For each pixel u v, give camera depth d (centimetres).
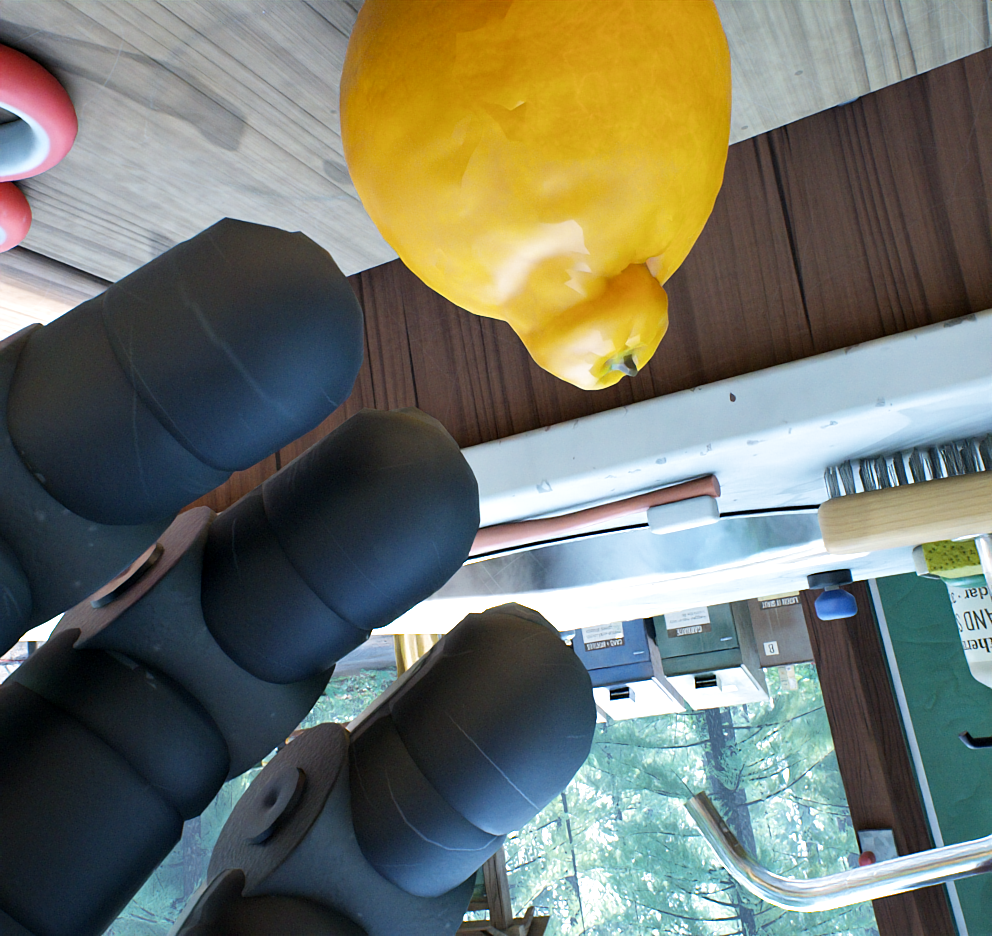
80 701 6.6
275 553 6.9
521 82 15.1
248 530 7.0
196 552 7.1
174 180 24.8
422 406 42.0
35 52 20.0
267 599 6.9
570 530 41.0
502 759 7.0
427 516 6.9
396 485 6.9
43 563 5.9
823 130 36.6
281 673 7.2
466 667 7.3
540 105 15.2
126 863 6.6
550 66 15.1
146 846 6.7
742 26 22.2
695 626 785.4
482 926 620.6
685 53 15.9
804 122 36.9
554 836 2766.1
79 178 24.2
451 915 7.5
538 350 17.3
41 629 52.7
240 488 45.4
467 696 7.1
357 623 7.2
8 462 5.8
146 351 5.7
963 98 34.7
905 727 142.8
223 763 7.1
